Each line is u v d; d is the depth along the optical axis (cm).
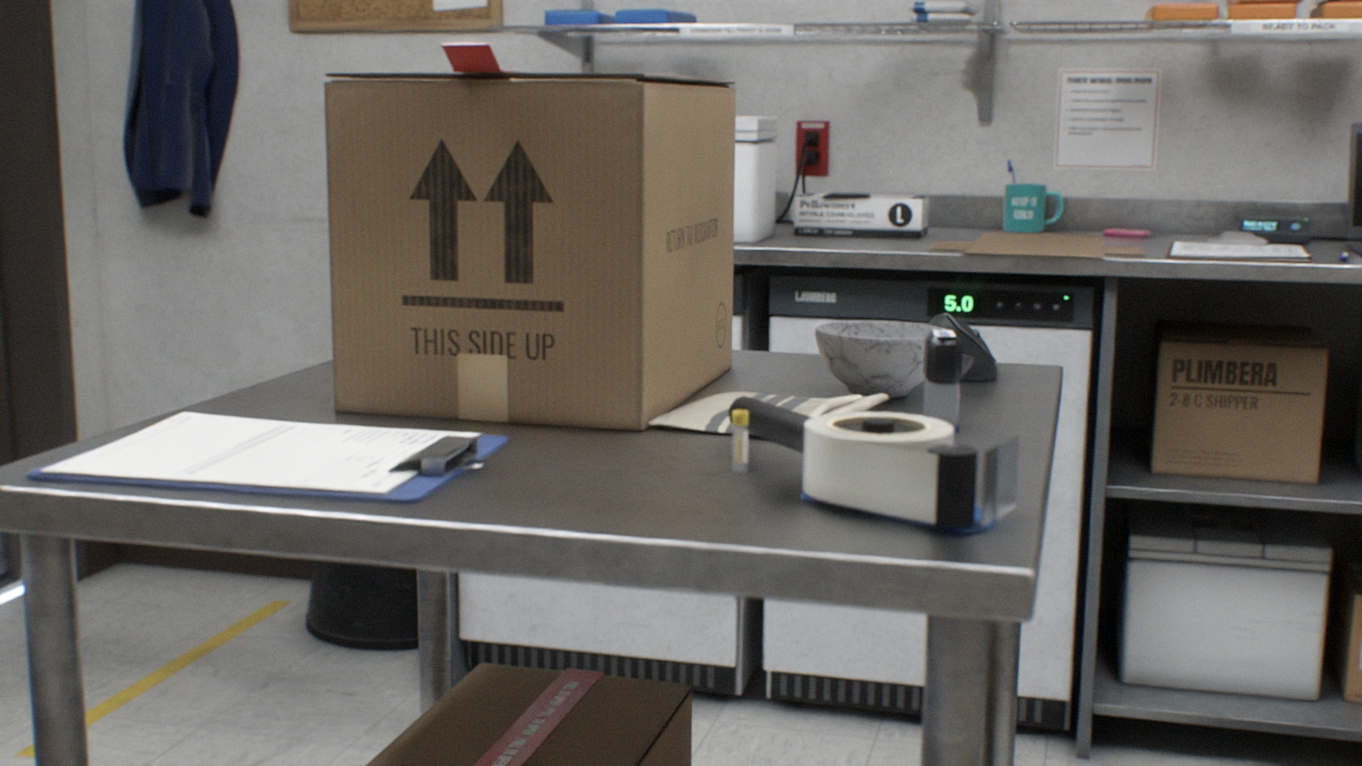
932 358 138.3
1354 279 253.0
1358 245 276.3
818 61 331.5
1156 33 312.8
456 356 142.0
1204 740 290.8
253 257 375.2
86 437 384.6
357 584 335.8
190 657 330.7
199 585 380.6
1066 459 276.3
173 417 138.4
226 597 371.4
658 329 141.7
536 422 141.2
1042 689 284.7
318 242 369.9
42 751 123.9
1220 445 279.4
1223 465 279.9
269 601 368.7
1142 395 325.9
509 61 349.6
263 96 367.1
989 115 322.2
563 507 112.2
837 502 111.2
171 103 357.5
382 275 142.5
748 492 116.9
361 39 358.0
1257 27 274.4
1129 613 288.5
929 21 298.3
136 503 113.9
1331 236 308.8
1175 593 285.6
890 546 102.7
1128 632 289.1
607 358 138.3
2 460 378.7
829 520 109.1
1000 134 324.2
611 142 134.7
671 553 103.5
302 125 365.7
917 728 295.5
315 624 343.2
